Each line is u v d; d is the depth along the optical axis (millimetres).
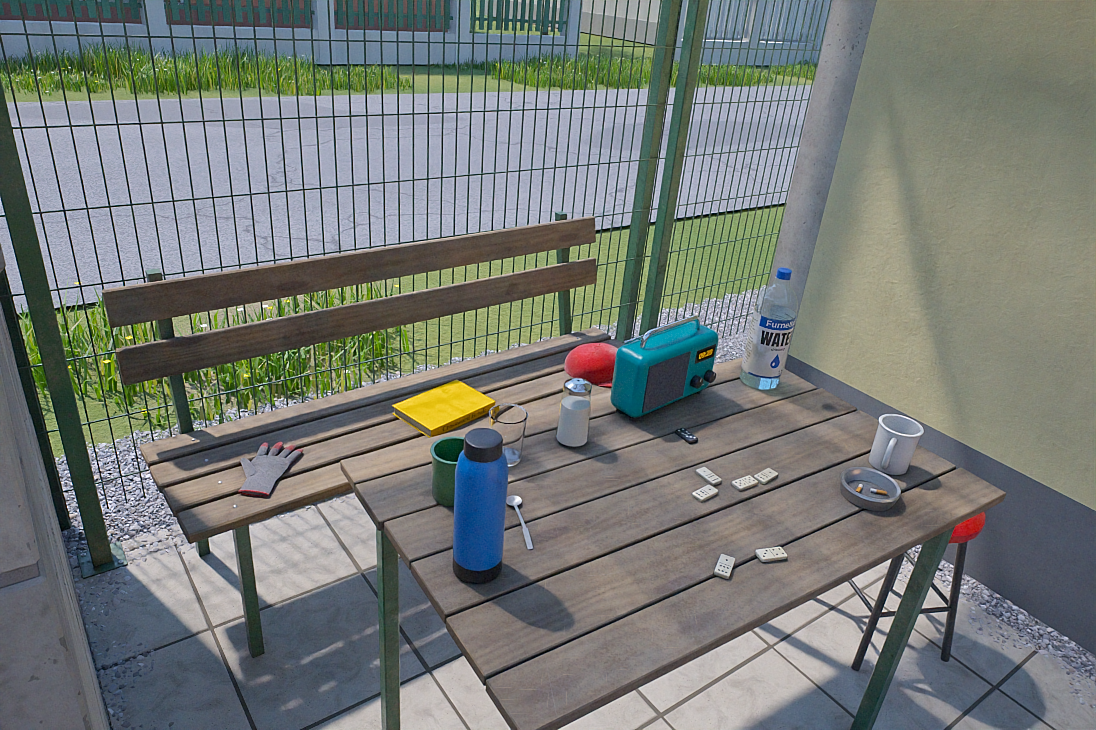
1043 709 1972
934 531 1382
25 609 489
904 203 2317
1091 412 2026
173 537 2268
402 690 1864
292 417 2081
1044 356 2091
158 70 8661
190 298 1897
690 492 1416
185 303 1892
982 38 2047
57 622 507
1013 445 2208
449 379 2337
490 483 1078
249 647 1911
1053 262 2024
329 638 1986
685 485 1434
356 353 3424
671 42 2800
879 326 2471
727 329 3953
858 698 1954
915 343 2384
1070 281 2001
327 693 1841
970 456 2318
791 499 1424
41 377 2962
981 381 2243
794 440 1608
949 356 2305
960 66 2107
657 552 1264
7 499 454
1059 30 1903
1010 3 1977
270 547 2265
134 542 2237
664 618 1136
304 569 2198
